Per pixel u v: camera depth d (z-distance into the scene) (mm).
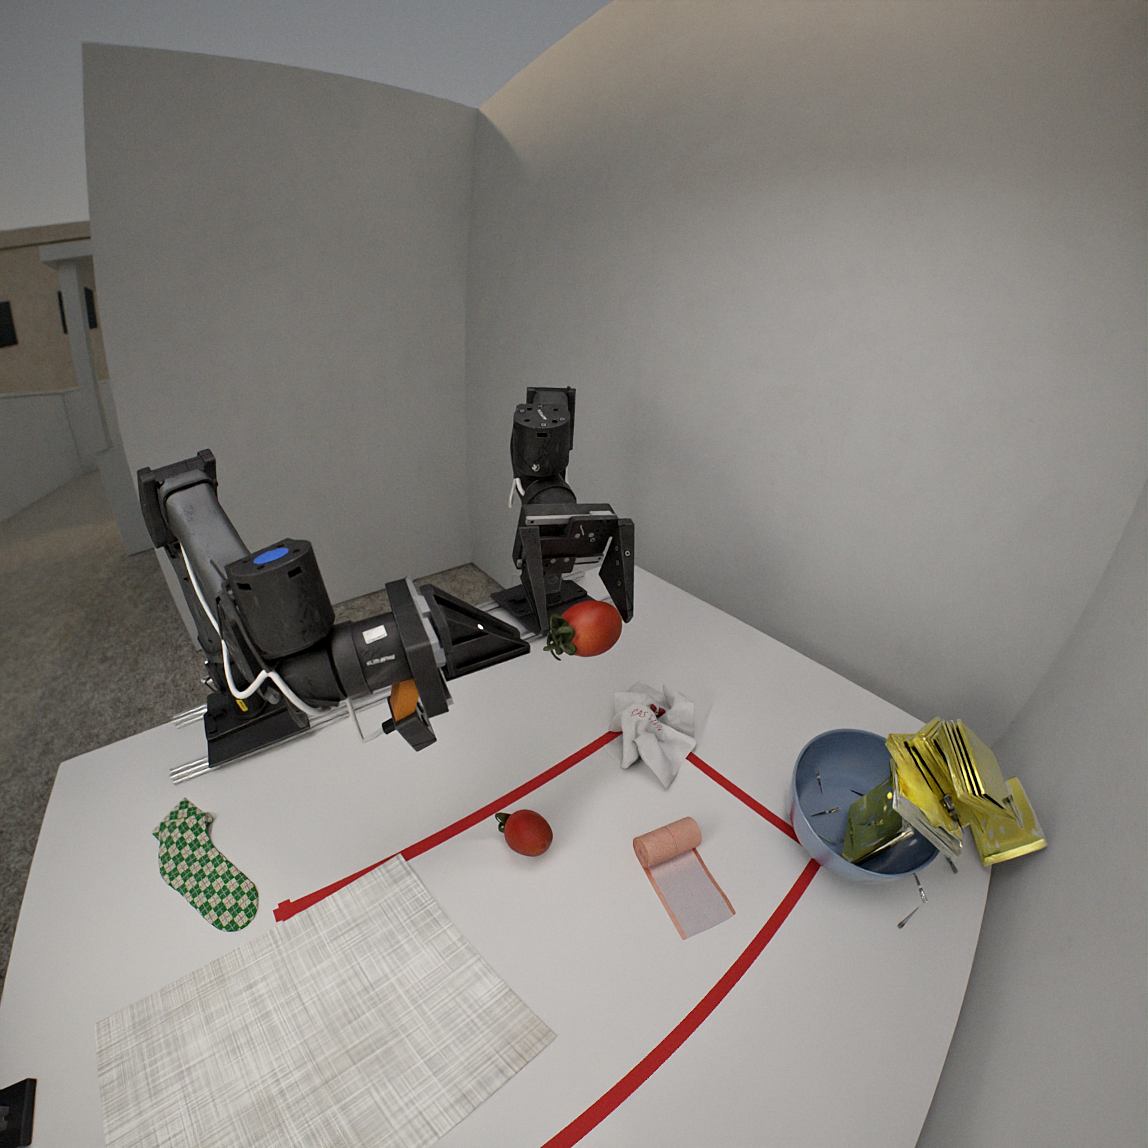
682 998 300
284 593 221
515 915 382
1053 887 253
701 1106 199
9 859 506
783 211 731
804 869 427
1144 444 346
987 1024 198
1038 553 564
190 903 289
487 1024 267
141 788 393
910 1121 146
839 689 745
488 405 2025
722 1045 251
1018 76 240
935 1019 223
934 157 432
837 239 673
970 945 283
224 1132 117
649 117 836
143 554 2539
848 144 539
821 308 777
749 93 615
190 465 310
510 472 2037
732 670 796
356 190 1273
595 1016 284
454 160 1453
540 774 567
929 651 811
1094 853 221
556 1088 218
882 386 741
